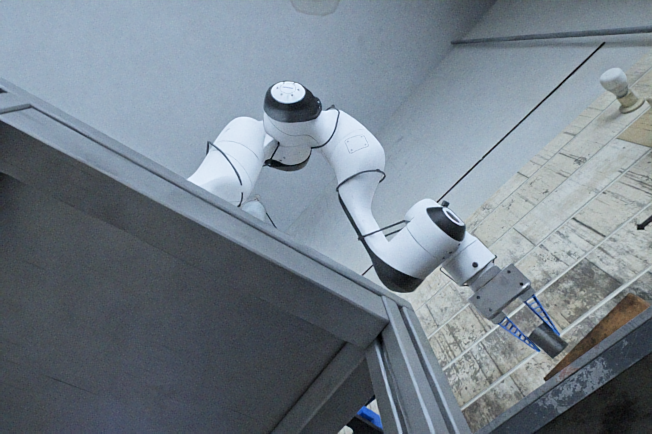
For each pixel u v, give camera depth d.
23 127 0.245
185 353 0.369
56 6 2.807
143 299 0.343
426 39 3.025
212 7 2.861
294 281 0.299
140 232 0.276
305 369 0.385
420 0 2.914
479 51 2.587
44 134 0.253
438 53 3.070
